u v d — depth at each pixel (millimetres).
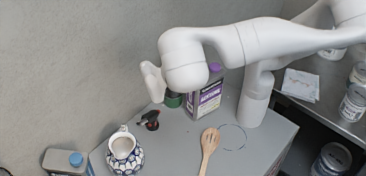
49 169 806
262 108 1053
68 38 749
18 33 632
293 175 1714
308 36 506
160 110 1166
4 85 664
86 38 796
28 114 761
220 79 1058
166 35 529
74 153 820
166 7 988
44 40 696
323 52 1537
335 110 1335
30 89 730
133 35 934
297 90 1391
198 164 1024
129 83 1037
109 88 969
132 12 881
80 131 958
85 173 821
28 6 620
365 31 489
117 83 988
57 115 846
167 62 528
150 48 1031
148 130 1107
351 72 1375
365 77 1308
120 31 882
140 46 986
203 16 1186
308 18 634
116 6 821
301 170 1734
